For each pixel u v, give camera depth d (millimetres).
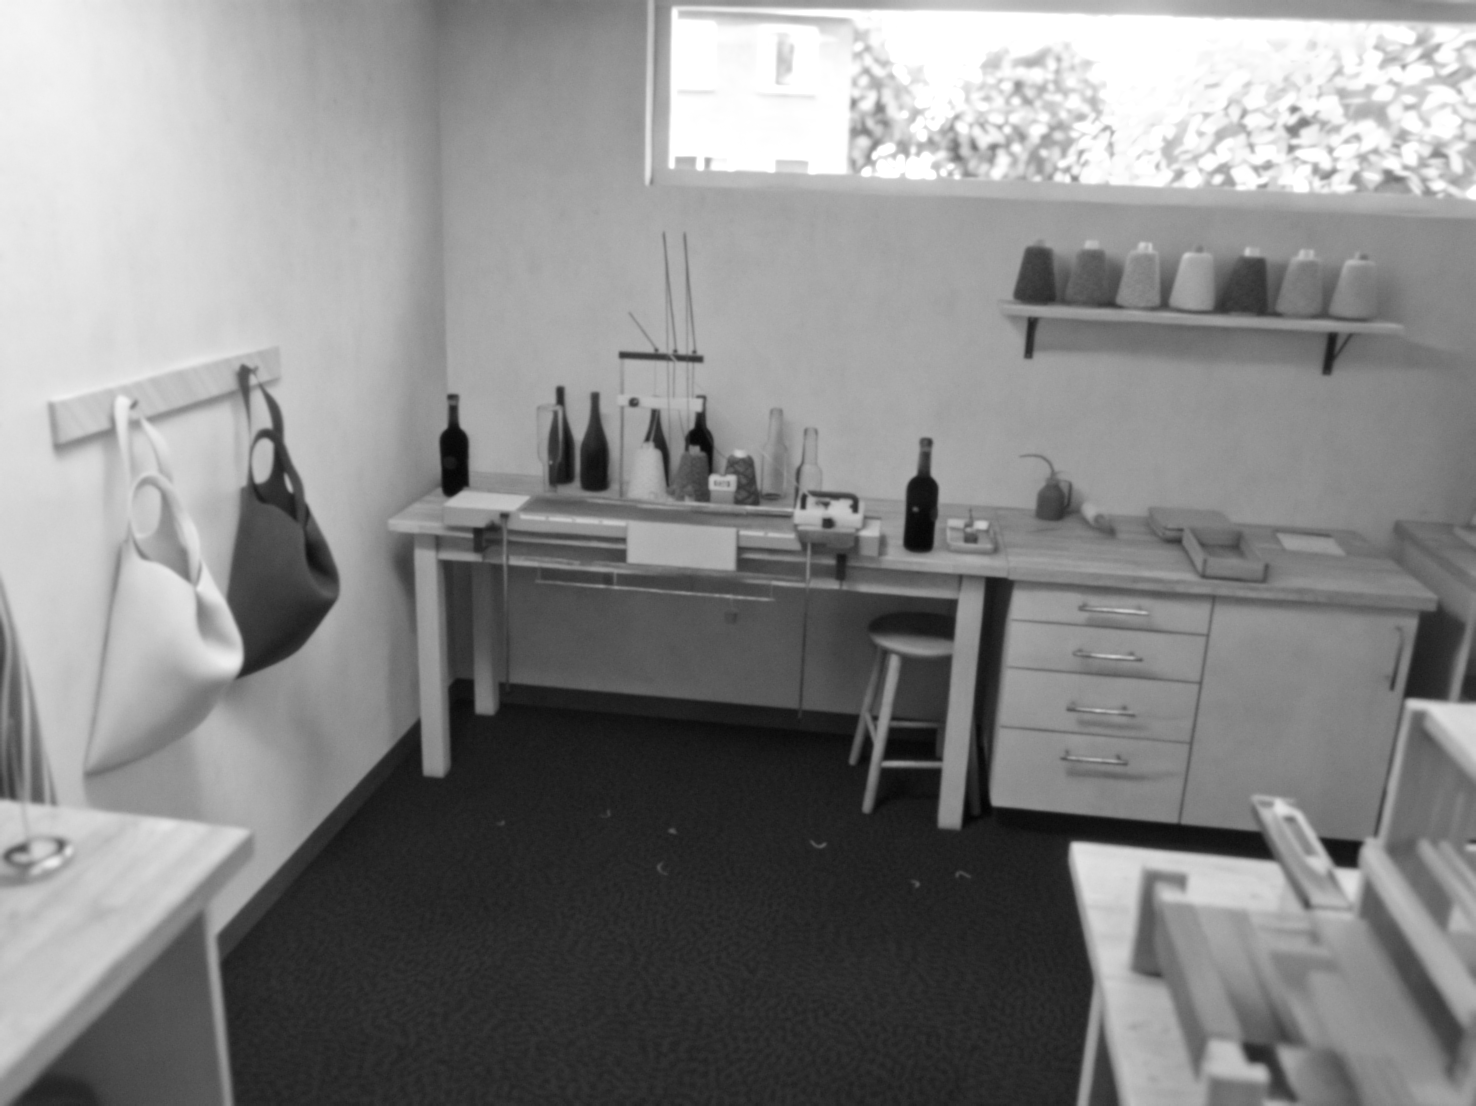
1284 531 3465
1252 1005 1238
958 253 3469
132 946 1240
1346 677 3067
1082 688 3175
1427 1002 1228
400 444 3470
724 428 3706
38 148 1950
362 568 3281
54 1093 1582
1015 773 3266
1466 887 1318
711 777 3606
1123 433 3540
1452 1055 1164
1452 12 3205
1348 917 1428
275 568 2565
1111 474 3577
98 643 2197
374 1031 2493
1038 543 3284
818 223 3502
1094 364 3499
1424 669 3279
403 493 3517
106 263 2140
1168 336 3448
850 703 3892
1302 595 2997
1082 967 2779
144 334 2263
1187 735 3169
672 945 2810
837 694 3890
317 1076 2363
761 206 3512
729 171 3585
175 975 1499
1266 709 3120
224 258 2508
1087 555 3192
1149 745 3191
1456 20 3209
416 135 3415
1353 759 3122
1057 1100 2368
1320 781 3151
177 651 2182
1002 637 3334
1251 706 3123
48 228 1988
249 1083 2338
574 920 2891
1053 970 2765
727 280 3583
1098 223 3393
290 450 2844
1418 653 3323
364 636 3325
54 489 2051
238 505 2635
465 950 2765
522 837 3244
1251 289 3238
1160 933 1405
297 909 2893
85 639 2160
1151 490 3573
